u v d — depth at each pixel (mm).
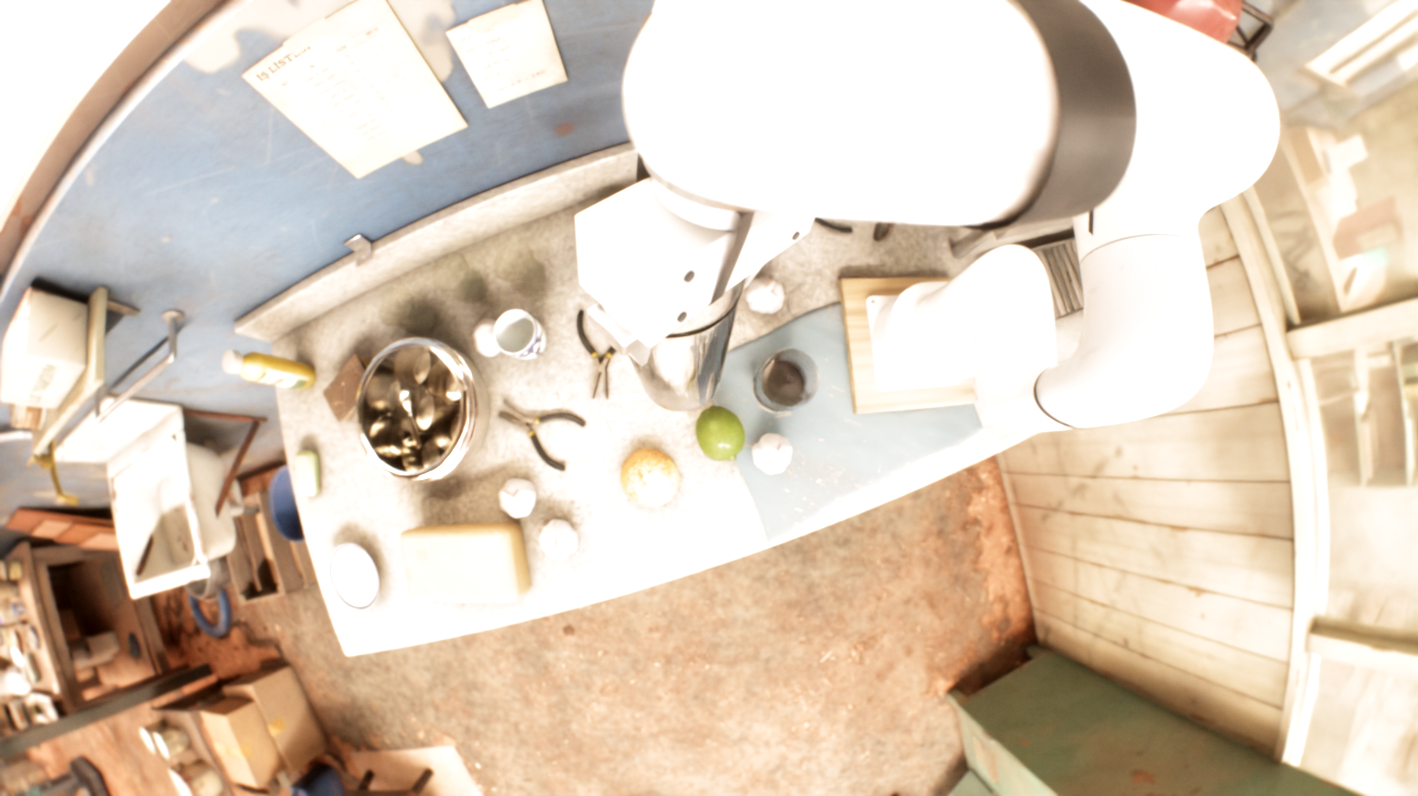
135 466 615
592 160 591
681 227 214
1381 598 946
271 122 295
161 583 572
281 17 208
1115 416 235
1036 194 121
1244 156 117
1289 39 442
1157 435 826
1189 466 743
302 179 388
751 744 1397
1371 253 750
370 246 558
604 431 643
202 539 611
